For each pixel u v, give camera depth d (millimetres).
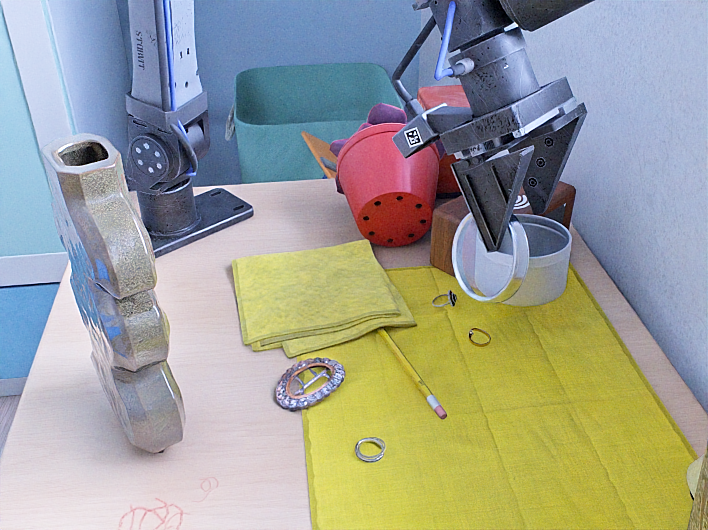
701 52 637
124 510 541
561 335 700
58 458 582
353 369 663
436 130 642
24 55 1112
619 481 558
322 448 587
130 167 782
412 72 1817
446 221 747
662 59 700
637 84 751
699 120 648
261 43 1732
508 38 570
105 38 1479
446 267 774
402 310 723
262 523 531
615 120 805
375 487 555
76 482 562
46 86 1142
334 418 614
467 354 678
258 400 633
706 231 650
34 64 1121
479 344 685
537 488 553
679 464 571
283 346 685
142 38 702
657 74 711
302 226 869
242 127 1445
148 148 758
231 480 563
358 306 715
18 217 1263
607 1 802
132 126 763
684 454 579
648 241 754
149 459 580
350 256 800
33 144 1196
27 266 1312
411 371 650
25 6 1075
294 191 940
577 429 602
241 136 1462
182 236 832
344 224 872
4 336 1395
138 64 721
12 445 593
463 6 567
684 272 691
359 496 549
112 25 1559
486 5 566
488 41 568
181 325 718
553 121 583
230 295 758
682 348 705
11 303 1356
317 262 791
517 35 576
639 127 754
